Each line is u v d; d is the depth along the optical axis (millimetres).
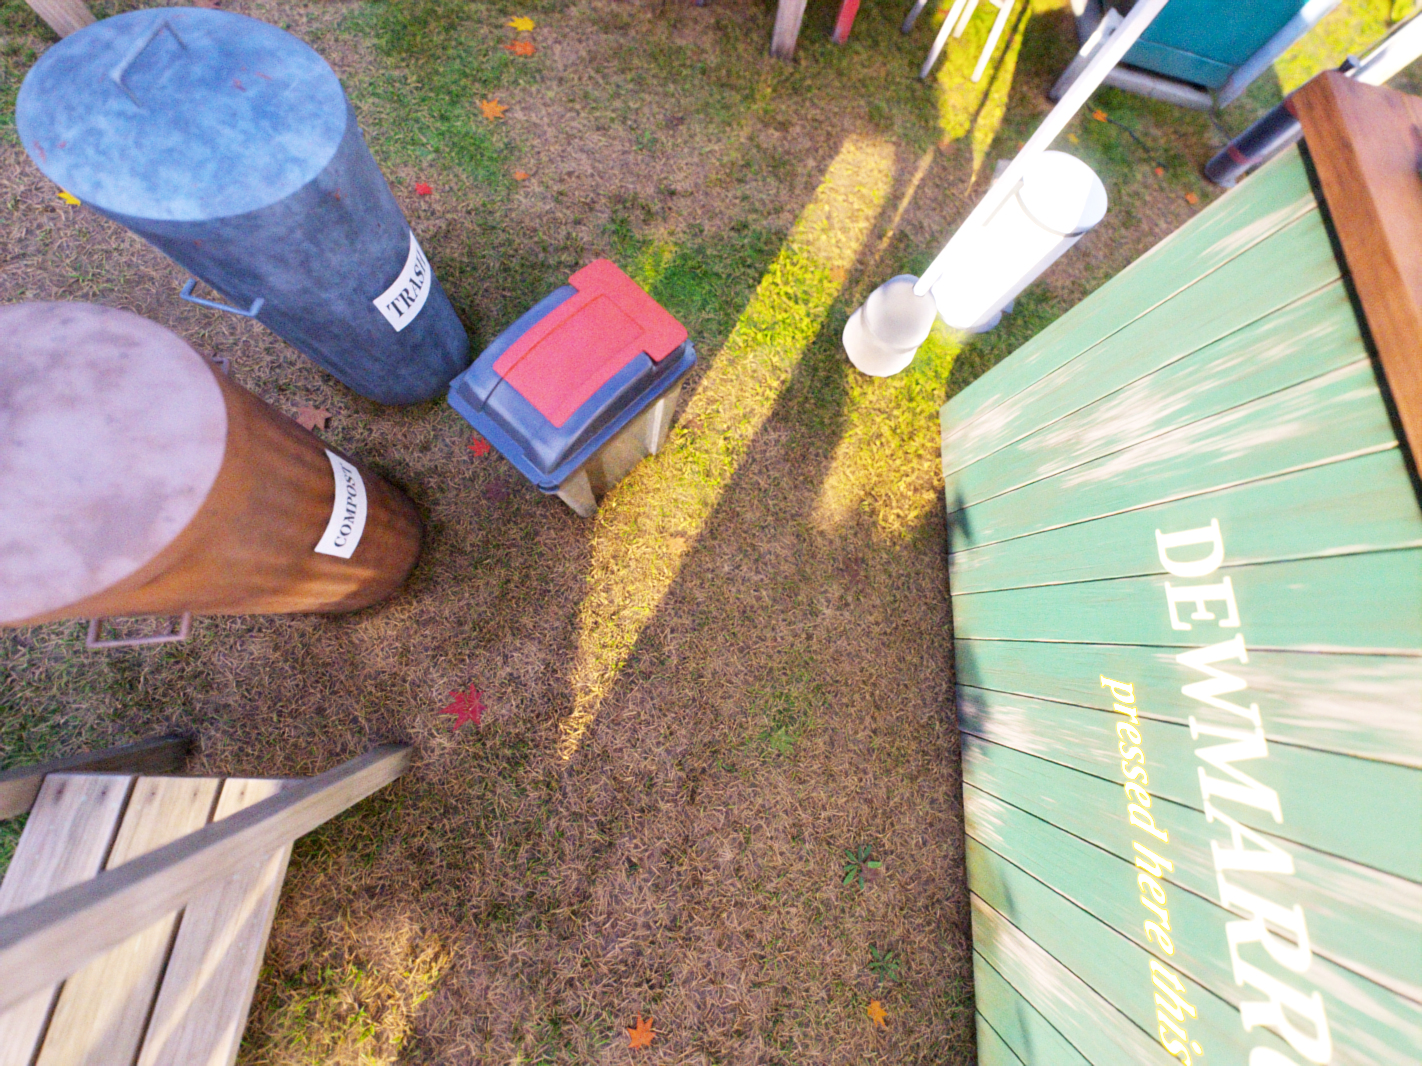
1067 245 1246
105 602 519
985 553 1175
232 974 702
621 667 1127
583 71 1568
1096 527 886
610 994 967
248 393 672
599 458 949
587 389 759
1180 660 723
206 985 694
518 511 1181
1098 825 822
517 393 762
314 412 1153
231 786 756
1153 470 794
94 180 594
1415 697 501
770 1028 1001
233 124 626
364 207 768
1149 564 784
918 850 1144
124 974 683
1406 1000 486
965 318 1536
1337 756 552
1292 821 584
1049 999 879
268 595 740
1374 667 531
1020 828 984
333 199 706
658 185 1512
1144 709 768
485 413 780
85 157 594
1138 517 810
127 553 505
